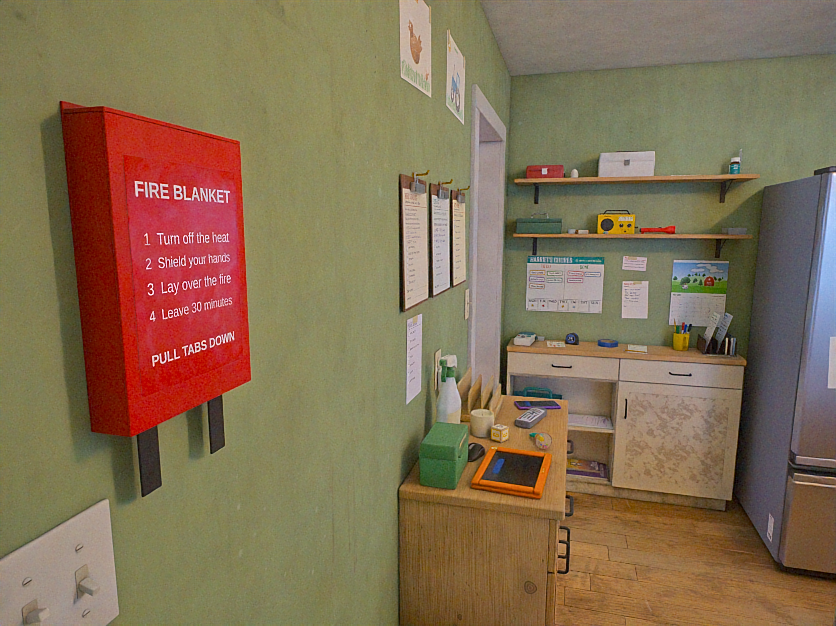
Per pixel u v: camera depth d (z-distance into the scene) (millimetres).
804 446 2330
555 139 3177
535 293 3335
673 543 2715
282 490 798
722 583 2410
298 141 798
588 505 3084
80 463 462
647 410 3017
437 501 1330
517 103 3203
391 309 1248
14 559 404
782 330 2563
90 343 456
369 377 1129
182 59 558
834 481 2319
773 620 2184
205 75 593
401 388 1352
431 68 1489
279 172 750
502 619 1341
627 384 3026
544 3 2159
